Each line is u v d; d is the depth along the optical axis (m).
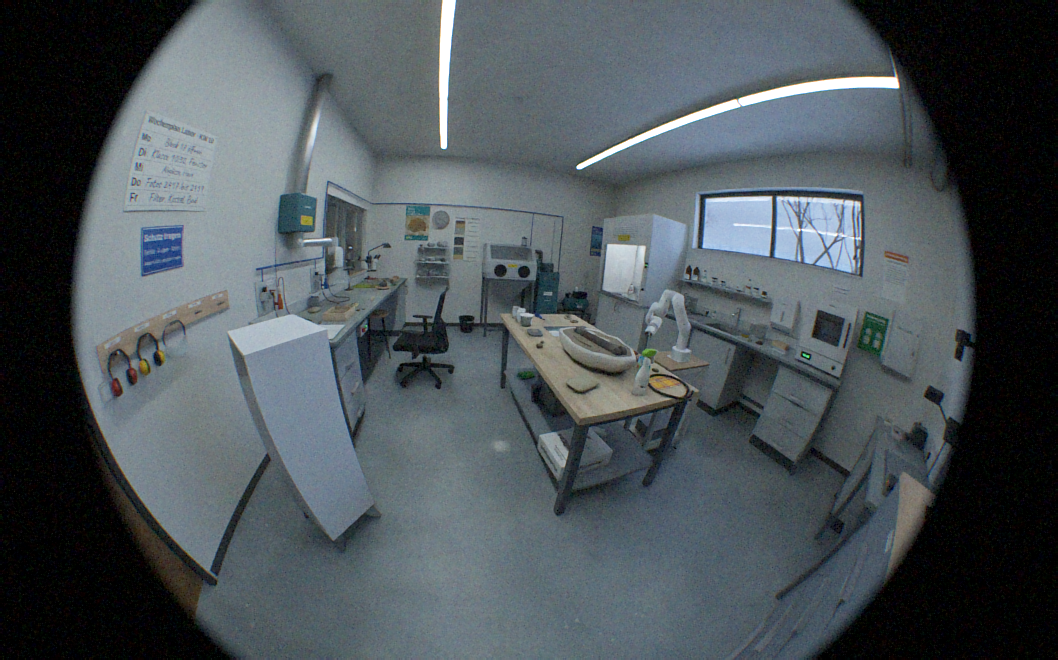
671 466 1.608
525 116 2.433
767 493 1.081
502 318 2.463
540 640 0.493
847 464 0.794
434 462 1.586
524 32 1.083
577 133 2.744
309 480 0.675
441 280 4.404
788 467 1.215
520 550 1.004
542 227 4.653
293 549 0.603
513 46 1.247
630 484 1.477
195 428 0.480
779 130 1.231
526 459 1.731
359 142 2.640
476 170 4.076
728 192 2.539
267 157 1.004
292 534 0.686
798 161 1.396
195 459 0.407
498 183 4.238
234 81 0.375
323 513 0.703
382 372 2.713
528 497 1.384
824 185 1.174
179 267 0.456
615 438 1.680
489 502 1.319
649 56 1.110
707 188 2.763
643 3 0.629
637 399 1.162
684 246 3.234
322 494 0.723
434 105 2.142
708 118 1.638
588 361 1.417
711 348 2.292
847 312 0.932
